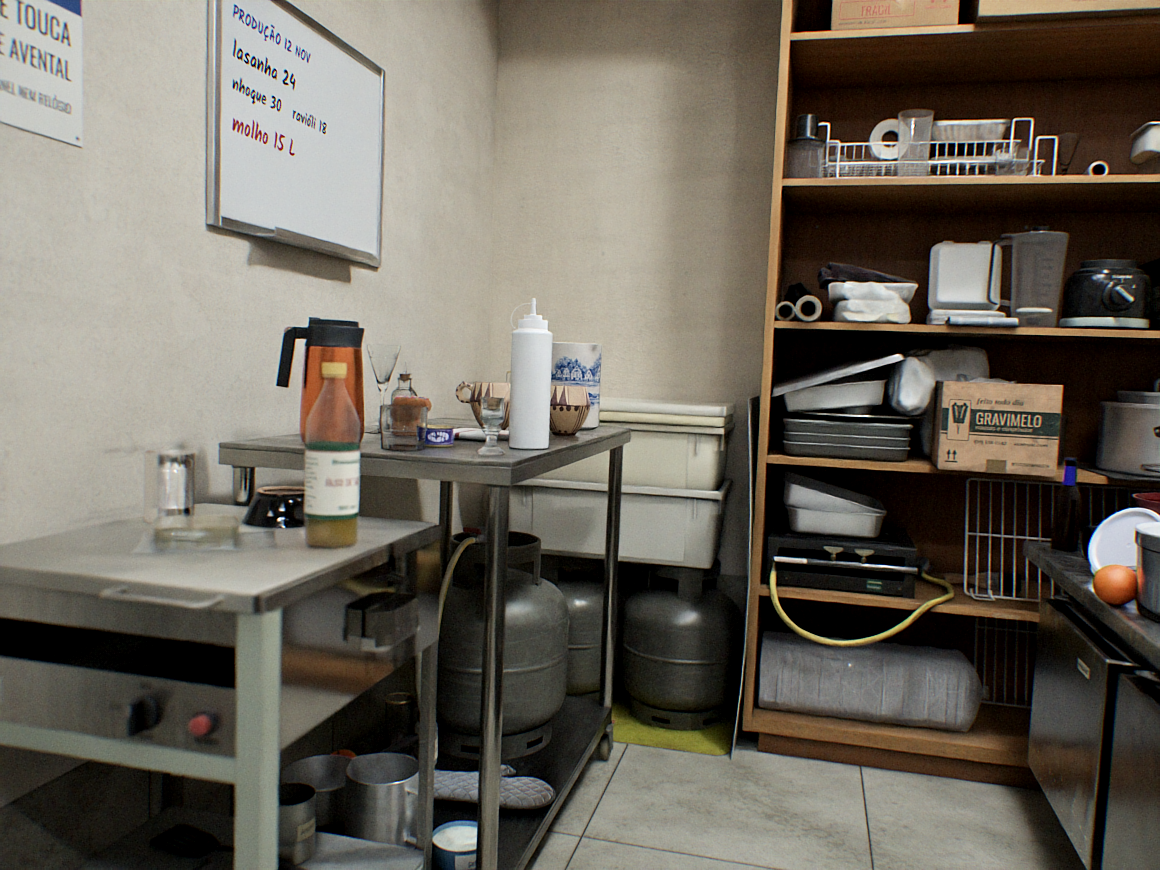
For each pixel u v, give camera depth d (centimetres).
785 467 303.4
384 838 170.1
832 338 297.0
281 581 110.3
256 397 192.0
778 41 296.4
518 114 319.3
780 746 267.0
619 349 316.0
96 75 145.1
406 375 223.7
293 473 207.6
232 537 128.6
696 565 279.6
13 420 133.7
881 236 291.2
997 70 268.3
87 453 147.8
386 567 134.5
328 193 213.1
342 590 121.9
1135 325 238.6
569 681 287.8
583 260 317.1
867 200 269.9
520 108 319.0
